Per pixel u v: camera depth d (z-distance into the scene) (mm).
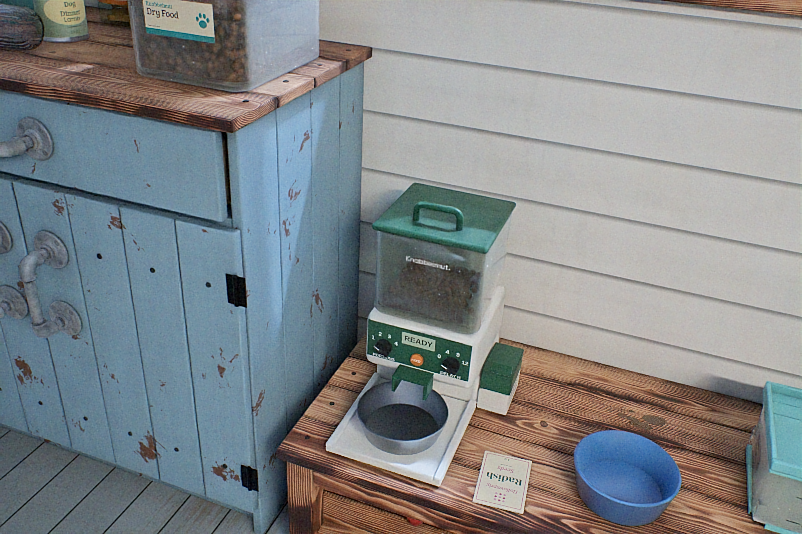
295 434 1198
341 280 1441
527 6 1174
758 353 1296
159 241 1081
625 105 1188
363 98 1349
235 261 1047
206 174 994
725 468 1180
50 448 1511
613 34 1147
